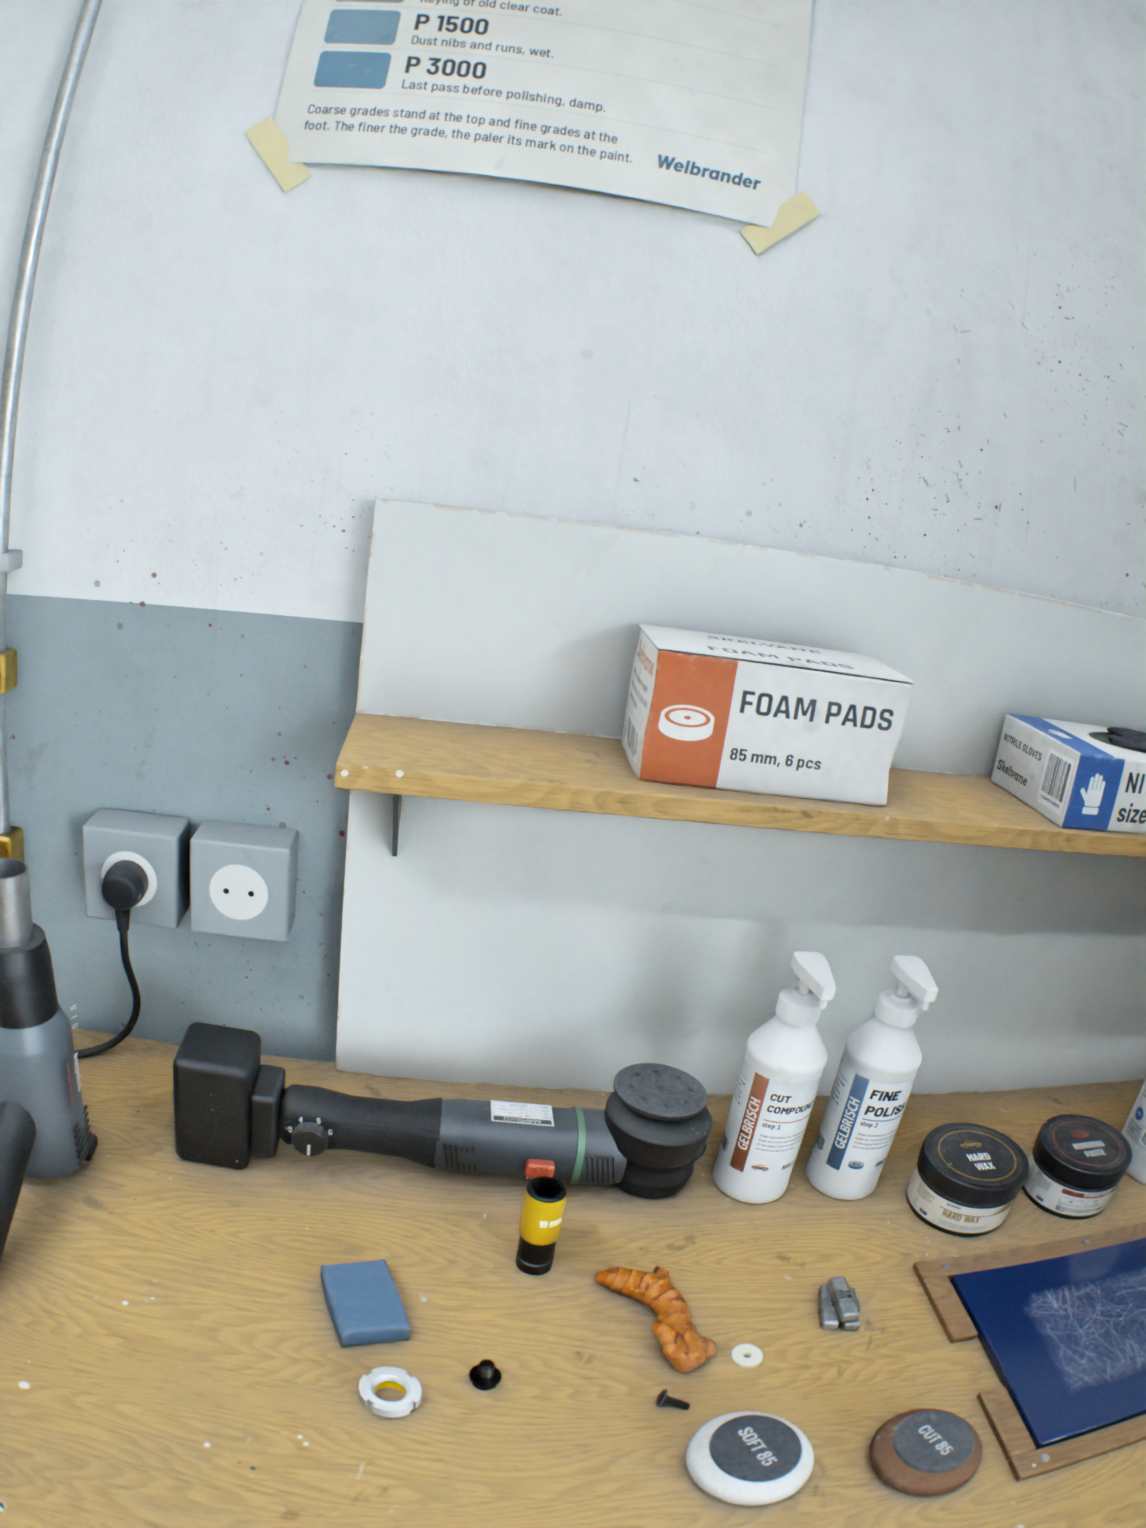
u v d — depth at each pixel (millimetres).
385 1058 889
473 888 845
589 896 855
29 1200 642
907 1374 582
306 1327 590
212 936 875
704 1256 708
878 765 715
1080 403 788
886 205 729
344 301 729
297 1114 732
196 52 648
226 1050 726
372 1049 885
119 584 779
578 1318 634
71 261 696
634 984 884
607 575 778
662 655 684
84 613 783
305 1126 724
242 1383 529
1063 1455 473
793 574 787
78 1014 890
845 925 883
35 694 799
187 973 884
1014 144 712
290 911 832
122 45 637
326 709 823
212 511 769
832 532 810
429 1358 581
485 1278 664
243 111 672
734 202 719
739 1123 766
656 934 871
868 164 717
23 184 668
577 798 685
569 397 764
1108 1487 441
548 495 786
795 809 700
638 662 757
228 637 799
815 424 782
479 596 775
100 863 795
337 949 886
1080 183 723
